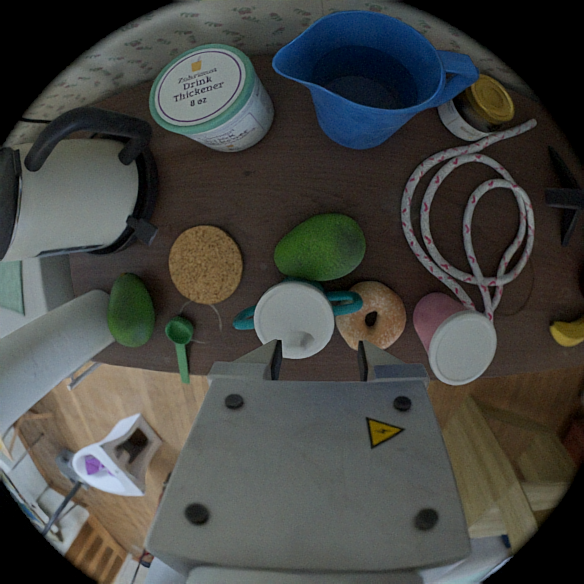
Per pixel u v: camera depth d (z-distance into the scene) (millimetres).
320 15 198
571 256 298
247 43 267
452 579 921
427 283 350
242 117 230
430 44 127
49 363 261
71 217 232
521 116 246
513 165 279
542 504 719
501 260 320
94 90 289
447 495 57
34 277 374
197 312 398
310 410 92
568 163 248
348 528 54
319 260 290
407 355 383
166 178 344
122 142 310
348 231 282
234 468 72
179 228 364
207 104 204
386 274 354
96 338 358
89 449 1168
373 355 133
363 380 130
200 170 338
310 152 318
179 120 210
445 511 53
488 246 323
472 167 293
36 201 176
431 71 151
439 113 269
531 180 279
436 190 312
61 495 2217
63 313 312
